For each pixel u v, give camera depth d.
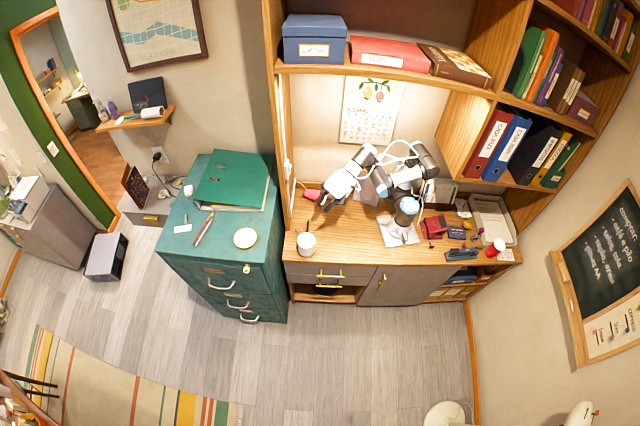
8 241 1.664
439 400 1.312
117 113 0.970
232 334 1.637
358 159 0.962
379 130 1.087
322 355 1.563
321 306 1.782
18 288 1.580
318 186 1.404
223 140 1.190
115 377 1.315
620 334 0.384
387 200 1.378
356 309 1.765
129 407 1.193
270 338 1.632
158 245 0.907
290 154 1.138
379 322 1.700
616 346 0.384
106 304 1.676
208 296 1.307
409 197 1.107
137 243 2.066
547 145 0.689
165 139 1.182
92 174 2.683
